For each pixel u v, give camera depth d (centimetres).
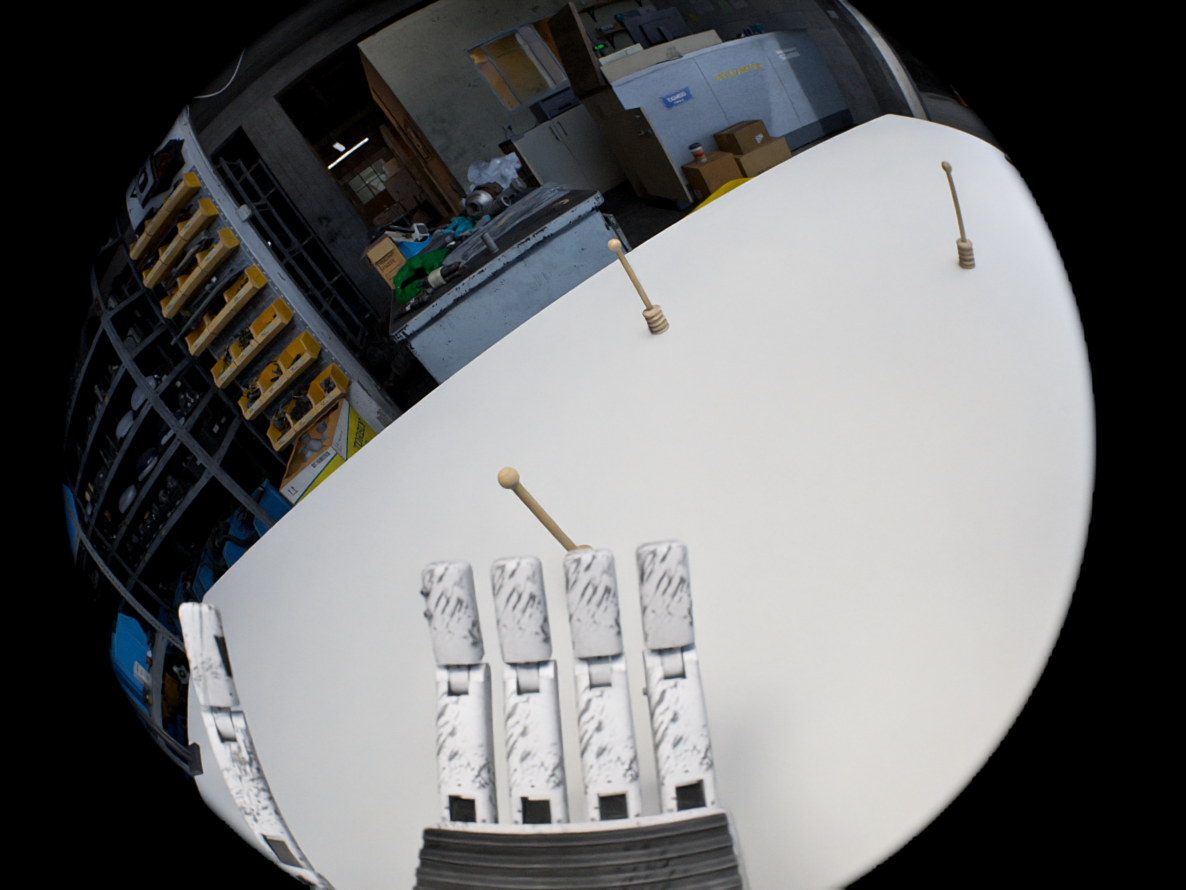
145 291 178.6
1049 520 17.1
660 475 37.4
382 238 185.7
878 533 24.8
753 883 14.2
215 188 160.2
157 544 193.1
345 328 400.9
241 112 354.2
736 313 47.0
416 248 196.5
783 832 16.0
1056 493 17.5
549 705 12.4
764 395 37.4
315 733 34.9
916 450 26.7
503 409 56.8
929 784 12.9
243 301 170.3
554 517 40.1
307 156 426.5
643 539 34.0
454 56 352.9
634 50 244.8
